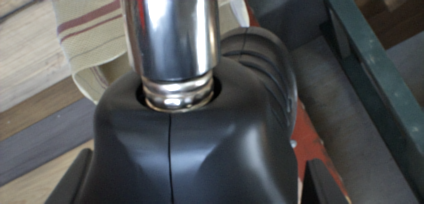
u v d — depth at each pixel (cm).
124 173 8.4
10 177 152.5
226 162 8.2
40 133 154.9
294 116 21.1
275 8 208.8
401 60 220.8
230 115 8.1
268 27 216.9
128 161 8.3
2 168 154.4
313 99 225.8
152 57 7.9
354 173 210.1
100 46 38.9
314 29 229.4
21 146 155.2
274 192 8.7
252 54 18.7
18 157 154.2
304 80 230.0
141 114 8.3
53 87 159.5
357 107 219.2
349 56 218.3
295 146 131.1
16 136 157.0
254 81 9.0
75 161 10.9
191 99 8.3
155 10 7.5
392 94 154.6
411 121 150.4
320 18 224.5
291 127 21.1
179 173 8.2
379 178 206.8
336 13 169.2
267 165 8.6
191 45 7.8
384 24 204.1
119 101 8.6
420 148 147.1
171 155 8.1
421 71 216.8
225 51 19.6
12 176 152.5
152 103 8.5
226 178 8.3
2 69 49.8
